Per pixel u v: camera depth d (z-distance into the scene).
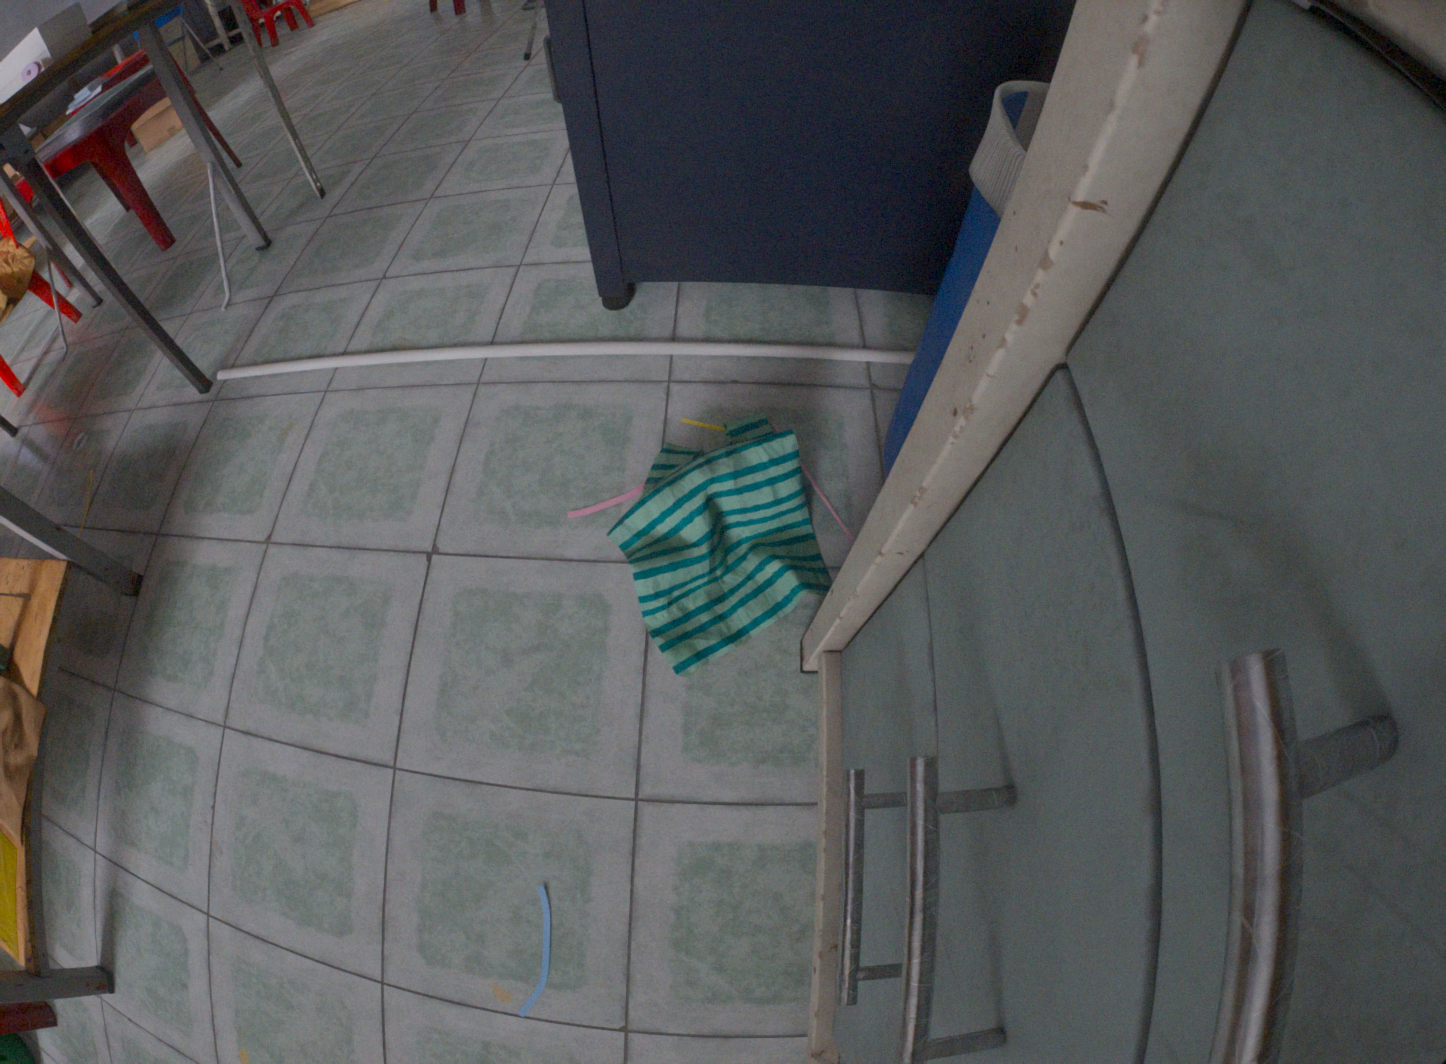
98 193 1.707
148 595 0.737
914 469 0.298
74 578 0.596
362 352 0.956
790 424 0.860
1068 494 0.185
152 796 0.584
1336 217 0.062
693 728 0.668
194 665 0.687
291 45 2.404
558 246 1.066
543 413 0.877
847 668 0.541
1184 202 0.109
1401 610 0.055
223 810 0.590
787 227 0.809
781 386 0.892
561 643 0.716
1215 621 0.109
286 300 1.049
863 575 0.405
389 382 0.918
